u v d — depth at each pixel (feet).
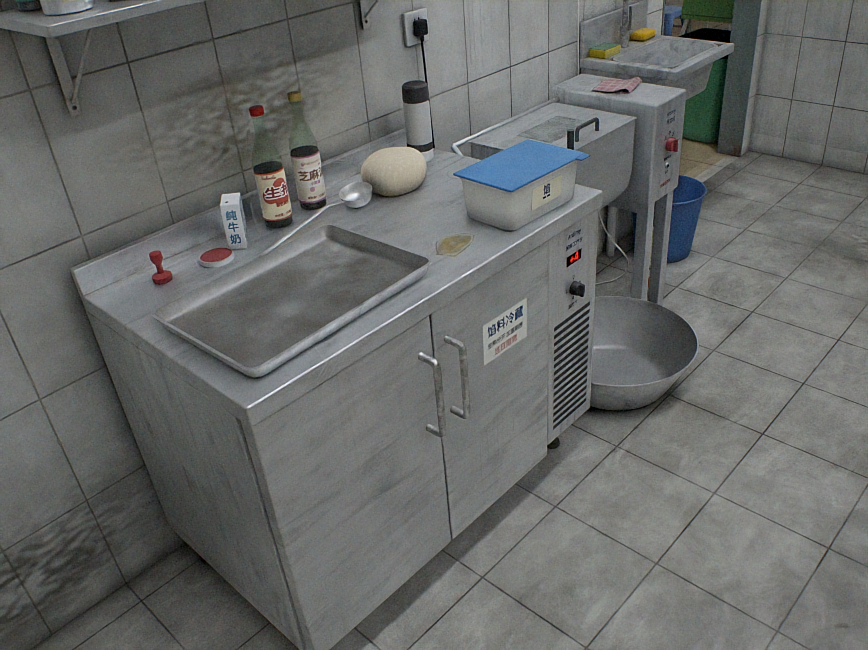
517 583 5.975
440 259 5.031
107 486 5.840
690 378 7.940
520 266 5.302
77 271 4.935
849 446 6.905
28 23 3.777
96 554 5.970
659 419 7.447
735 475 6.735
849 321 8.551
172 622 5.925
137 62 4.928
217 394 4.054
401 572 5.497
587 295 6.178
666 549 6.124
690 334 7.790
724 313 8.900
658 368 8.118
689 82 8.333
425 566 6.192
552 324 5.917
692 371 8.035
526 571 6.065
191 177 5.497
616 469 6.928
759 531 6.189
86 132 4.839
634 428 7.369
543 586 5.930
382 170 5.849
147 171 5.234
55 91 4.616
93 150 4.911
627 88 7.451
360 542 5.005
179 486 5.475
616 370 8.152
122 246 5.161
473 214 5.444
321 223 5.664
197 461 4.874
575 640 5.510
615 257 10.242
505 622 5.688
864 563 5.829
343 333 4.376
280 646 5.671
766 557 5.967
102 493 5.827
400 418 4.874
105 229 5.151
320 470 4.473
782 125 12.417
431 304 4.681
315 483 4.479
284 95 5.842
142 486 6.084
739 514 6.358
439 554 6.283
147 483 6.110
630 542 6.216
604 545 6.214
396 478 5.061
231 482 4.575
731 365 8.064
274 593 5.020
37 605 5.722
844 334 8.352
